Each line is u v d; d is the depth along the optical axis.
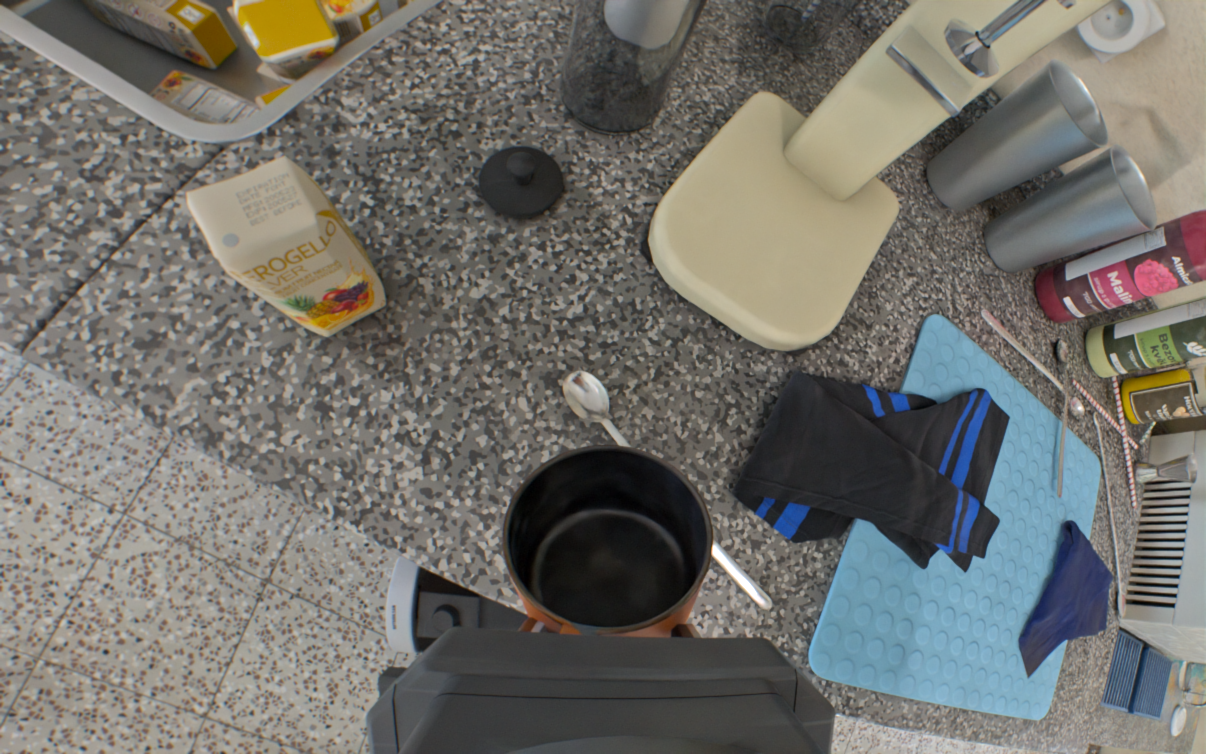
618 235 0.286
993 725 0.454
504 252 0.242
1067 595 0.508
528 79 0.246
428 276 0.215
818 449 0.343
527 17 0.242
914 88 0.249
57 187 0.098
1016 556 0.486
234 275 0.108
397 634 0.625
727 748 0.059
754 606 0.323
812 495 0.351
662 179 0.306
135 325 0.122
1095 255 0.494
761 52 0.361
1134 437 0.691
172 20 0.161
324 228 0.125
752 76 0.355
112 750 0.391
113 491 0.440
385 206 0.198
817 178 0.339
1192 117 0.407
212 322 0.144
